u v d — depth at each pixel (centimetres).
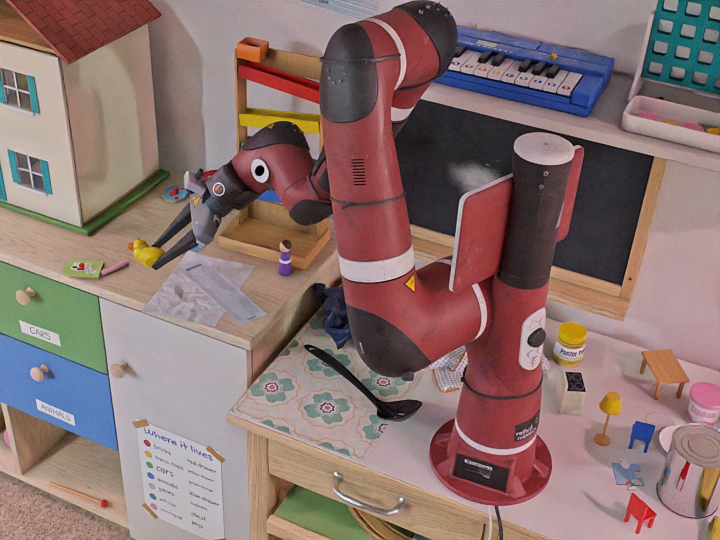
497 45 168.6
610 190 183.5
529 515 159.5
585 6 169.1
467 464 161.2
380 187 131.2
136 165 217.6
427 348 142.1
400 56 129.0
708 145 148.9
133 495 223.9
